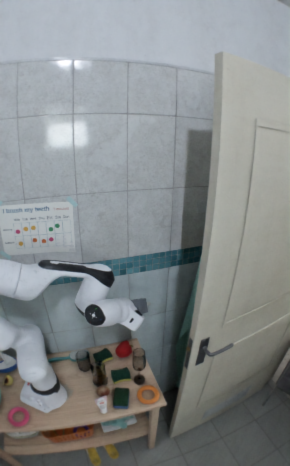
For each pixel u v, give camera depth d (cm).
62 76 71.7
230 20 81.8
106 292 77.0
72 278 100.3
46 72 69.3
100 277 73.9
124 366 106.5
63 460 100.8
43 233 89.0
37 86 70.1
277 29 89.7
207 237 68.6
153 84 83.1
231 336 93.1
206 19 79.0
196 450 112.2
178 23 76.8
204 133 97.2
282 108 62.5
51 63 68.6
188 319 124.3
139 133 88.5
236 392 128.6
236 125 57.8
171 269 116.5
